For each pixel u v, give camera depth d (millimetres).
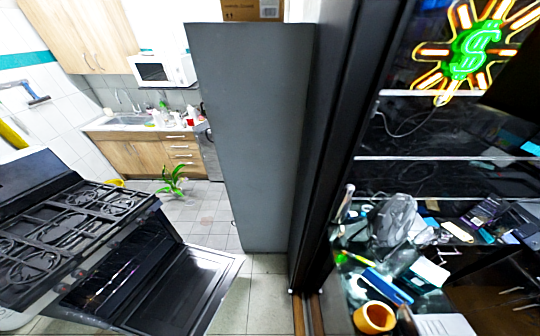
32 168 1117
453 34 541
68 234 1023
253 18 673
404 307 505
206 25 649
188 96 2374
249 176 1165
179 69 1837
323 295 1037
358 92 459
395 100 676
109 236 1015
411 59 586
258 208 1402
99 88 2306
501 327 1147
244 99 829
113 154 2455
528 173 932
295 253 1238
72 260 886
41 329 1439
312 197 750
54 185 1200
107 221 1092
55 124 1931
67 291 854
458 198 1081
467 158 871
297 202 1143
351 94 463
